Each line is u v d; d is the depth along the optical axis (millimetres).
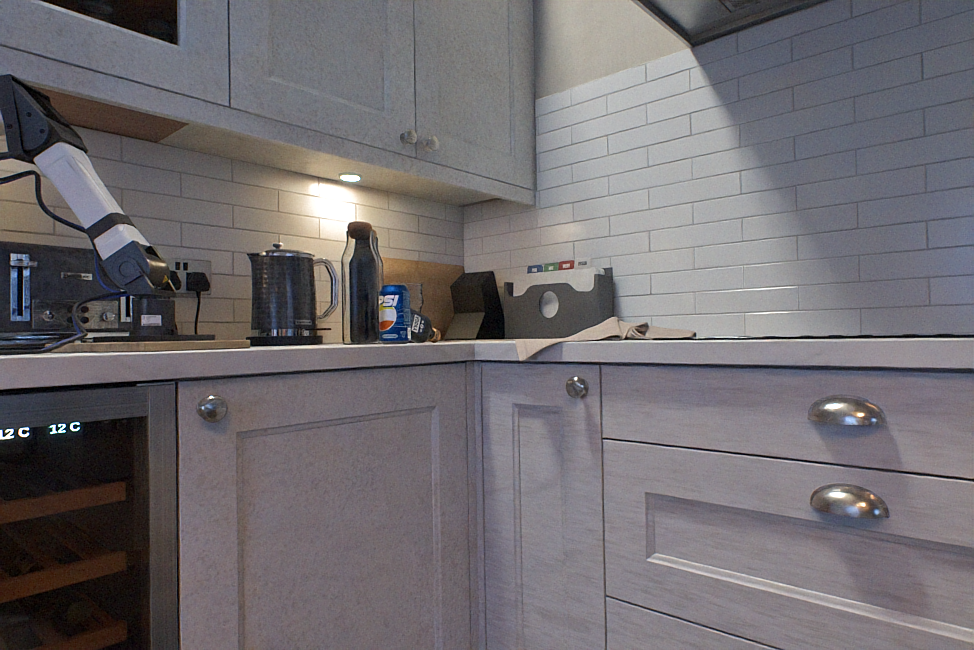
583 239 1892
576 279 1799
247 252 1615
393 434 1180
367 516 1129
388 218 1974
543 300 1869
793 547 917
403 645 1185
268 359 959
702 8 1498
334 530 1075
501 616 1289
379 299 1223
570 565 1173
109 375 793
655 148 1732
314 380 1042
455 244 2203
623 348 1075
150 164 1440
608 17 1842
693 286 1657
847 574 869
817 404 880
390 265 1945
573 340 1160
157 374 837
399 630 1179
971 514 770
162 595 853
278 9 1338
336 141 1436
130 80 1108
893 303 1353
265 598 976
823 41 1446
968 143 1266
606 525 1121
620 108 1806
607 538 1119
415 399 1212
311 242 1759
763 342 918
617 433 1106
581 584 1157
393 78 1567
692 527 1021
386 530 1161
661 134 1719
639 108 1765
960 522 777
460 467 1303
